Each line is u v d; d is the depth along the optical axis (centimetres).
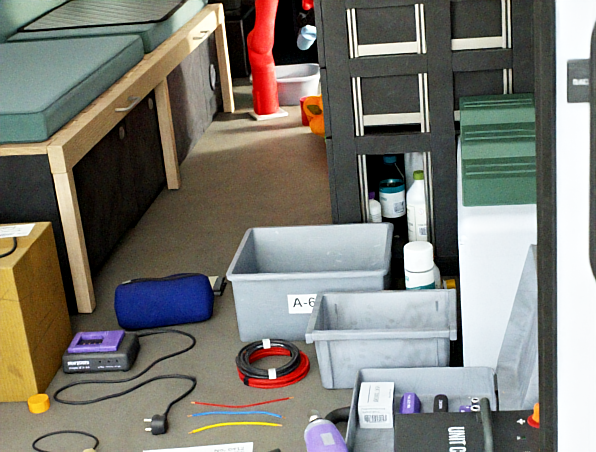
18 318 220.9
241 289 240.0
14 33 361.1
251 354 236.0
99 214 286.0
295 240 264.1
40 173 253.7
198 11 406.5
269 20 412.3
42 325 231.9
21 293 221.0
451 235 263.6
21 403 227.9
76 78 280.0
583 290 130.1
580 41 119.2
